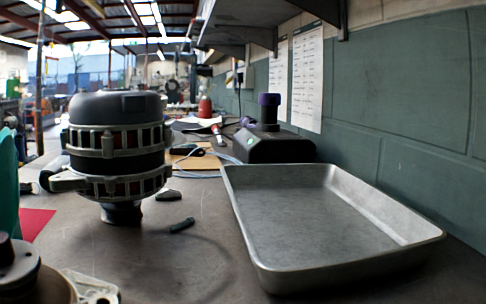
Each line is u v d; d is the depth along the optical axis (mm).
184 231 337
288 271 194
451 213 293
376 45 463
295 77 872
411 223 279
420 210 360
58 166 447
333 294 215
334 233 324
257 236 324
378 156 479
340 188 461
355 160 559
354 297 207
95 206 391
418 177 370
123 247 290
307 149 625
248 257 283
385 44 435
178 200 434
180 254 286
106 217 342
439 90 319
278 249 294
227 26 997
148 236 319
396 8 386
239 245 308
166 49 12904
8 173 224
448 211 300
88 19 7419
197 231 338
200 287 232
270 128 704
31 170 538
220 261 275
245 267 265
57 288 151
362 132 532
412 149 386
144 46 11475
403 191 405
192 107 1815
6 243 131
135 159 304
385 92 452
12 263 133
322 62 687
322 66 688
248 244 234
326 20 556
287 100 955
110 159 291
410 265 225
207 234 332
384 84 453
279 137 631
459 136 285
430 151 346
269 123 713
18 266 132
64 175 294
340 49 597
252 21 926
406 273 227
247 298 218
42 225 311
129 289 220
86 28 9118
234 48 1488
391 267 219
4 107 2206
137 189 317
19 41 7071
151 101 315
